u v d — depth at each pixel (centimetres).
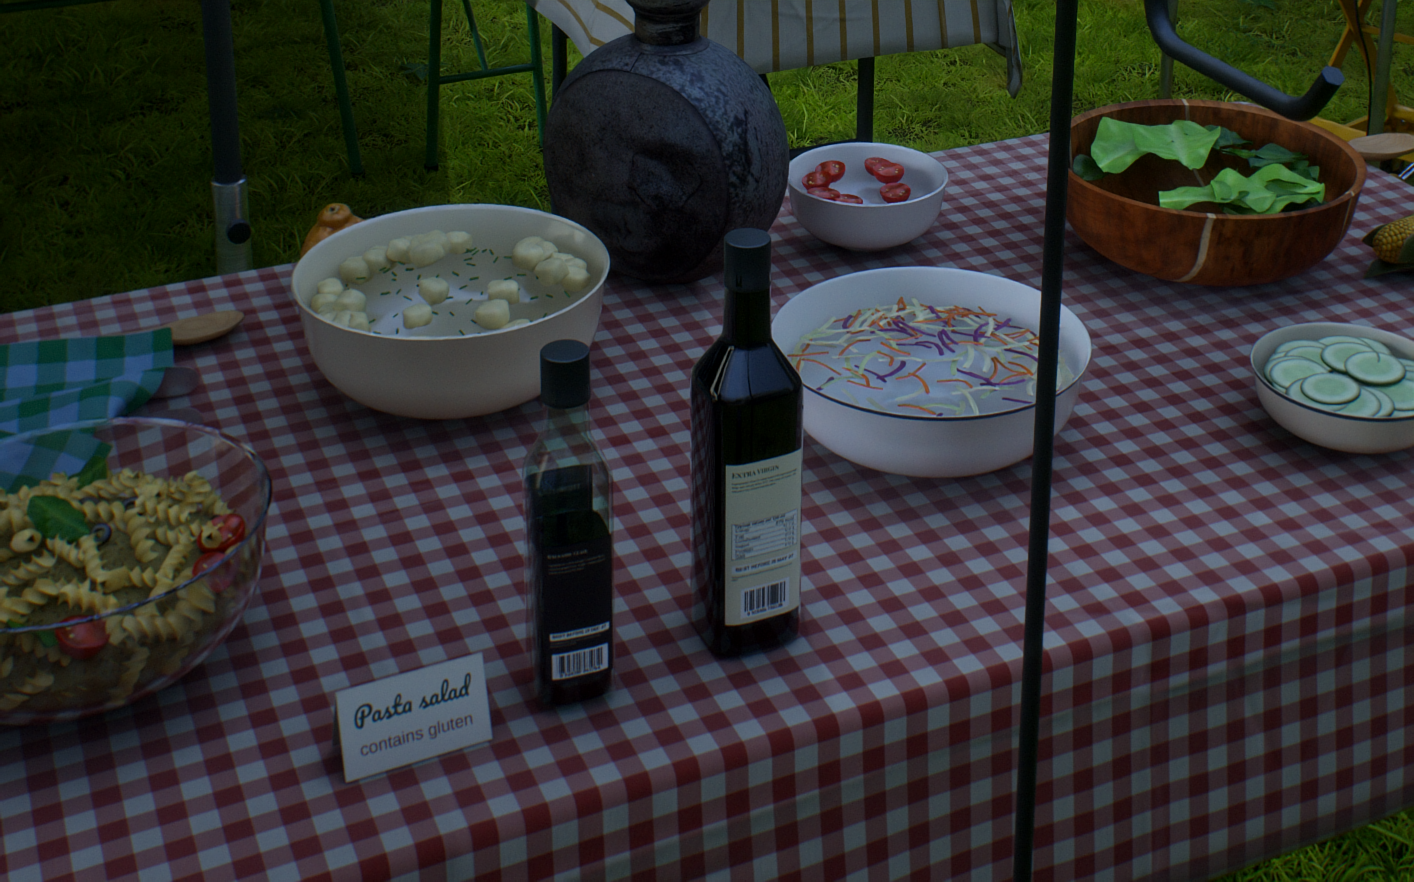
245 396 158.7
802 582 136.2
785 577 127.8
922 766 126.4
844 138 408.6
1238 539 142.5
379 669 126.8
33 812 114.9
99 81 433.2
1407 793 145.7
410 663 127.4
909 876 127.3
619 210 173.5
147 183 384.4
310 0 487.7
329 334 148.7
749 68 174.8
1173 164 195.8
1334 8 501.6
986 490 147.6
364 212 373.3
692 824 119.6
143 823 114.1
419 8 483.1
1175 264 173.0
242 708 123.3
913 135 414.8
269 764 118.6
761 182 170.8
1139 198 192.8
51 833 113.4
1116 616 133.5
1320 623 139.2
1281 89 440.8
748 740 121.0
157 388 155.5
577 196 175.8
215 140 293.5
